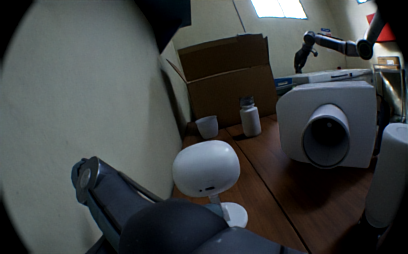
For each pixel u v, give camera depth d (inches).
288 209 6.36
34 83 2.11
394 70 24.74
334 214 4.51
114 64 7.54
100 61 5.99
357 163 5.94
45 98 2.58
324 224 4.39
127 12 10.32
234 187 9.79
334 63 69.86
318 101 7.29
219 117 22.87
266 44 20.62
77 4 3.49
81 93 4.43
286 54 68.78
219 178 5.59
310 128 8.02
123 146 7.04
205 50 19.81
